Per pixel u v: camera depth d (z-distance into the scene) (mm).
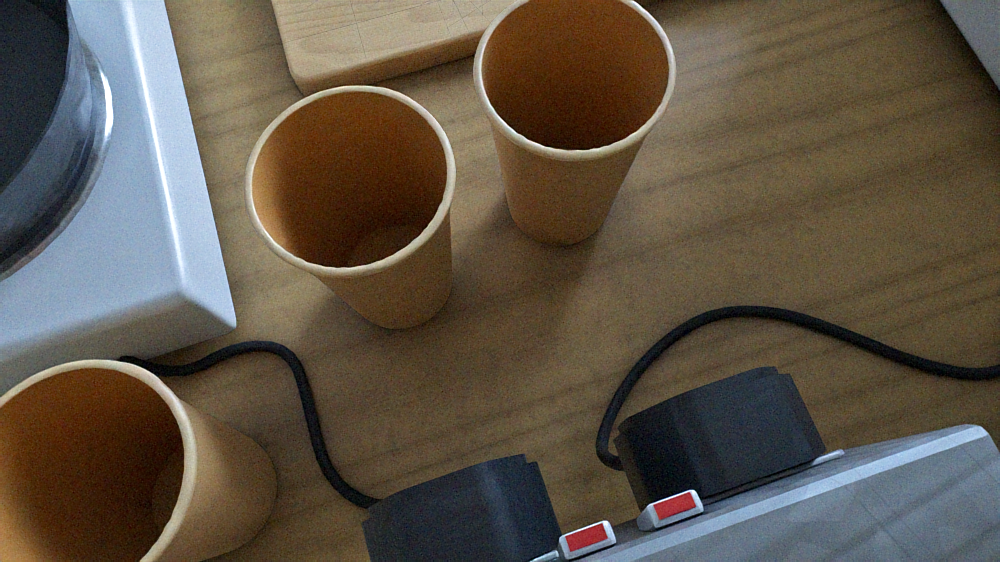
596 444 363
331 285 324
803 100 456
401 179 377
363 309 366
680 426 169
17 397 273
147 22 424
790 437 166
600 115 399
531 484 176
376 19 459
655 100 331
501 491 165
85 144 363
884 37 470
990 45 434
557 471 386
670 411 171
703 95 460
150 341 378
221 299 390
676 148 448
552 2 330
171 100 419
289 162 327
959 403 392
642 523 153
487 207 438
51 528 302
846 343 404
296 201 343
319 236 376
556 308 416
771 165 442
